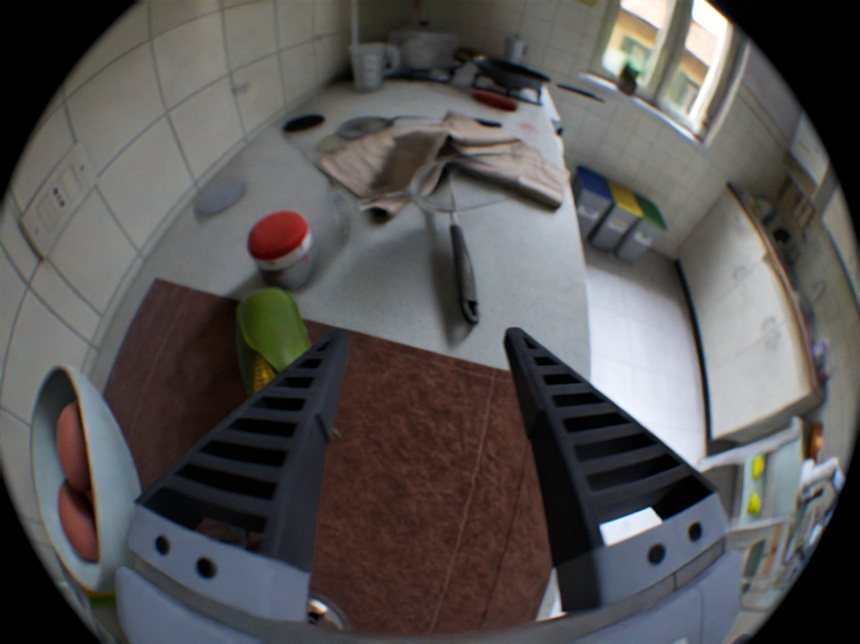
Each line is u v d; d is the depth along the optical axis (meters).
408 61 0.582
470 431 0.233
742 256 0.936
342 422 0.228
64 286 0.142
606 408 0.063
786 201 0.577
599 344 1.335
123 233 0.231
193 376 0.228
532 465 0.223
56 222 0.096
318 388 0.071
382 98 0.528
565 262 0.328
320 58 0.479
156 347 0.235
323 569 0.173
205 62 0.206
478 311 0.276
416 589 0.172
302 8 0.291
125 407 0.200
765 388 0.698
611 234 1.497
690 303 1.522
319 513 0.194
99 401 0.118
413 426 0.231
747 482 0.584
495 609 0.164
